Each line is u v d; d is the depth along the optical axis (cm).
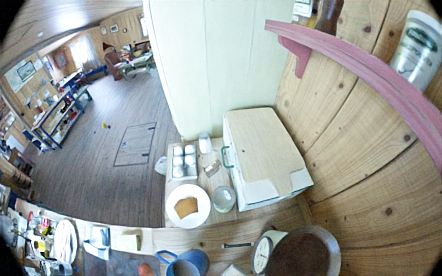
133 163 147.7
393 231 9.5
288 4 25.8
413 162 8.4
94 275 20.8
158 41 30.2
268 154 39.1
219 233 38.7
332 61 23.9
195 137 68.5
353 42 16.2
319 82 30.4
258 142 42.0
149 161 151.3
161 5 22.2
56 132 153.8
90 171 131.9
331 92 27.1
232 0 24.8
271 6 26.6
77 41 232.5
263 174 34.9
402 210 9.0
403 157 10.6
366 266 12.1
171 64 37.2
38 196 76.6
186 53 35.6
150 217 109.2
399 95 5.8
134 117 204.7
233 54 38.7
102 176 130.4
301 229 23.0
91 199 107.8
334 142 28.7
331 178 30.2
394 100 6.5
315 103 34.0
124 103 235.1
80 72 292.5
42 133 109.5
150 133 181.1
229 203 36.3
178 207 42.7
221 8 26.4
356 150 21.9
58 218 27.4
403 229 7.4
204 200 45.3
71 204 94.9
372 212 16.0
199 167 55.1
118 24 271.2
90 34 244.9
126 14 256.0
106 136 175.1
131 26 297.5
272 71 45.8
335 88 25.5
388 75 6.5
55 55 193.3
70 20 82.1
